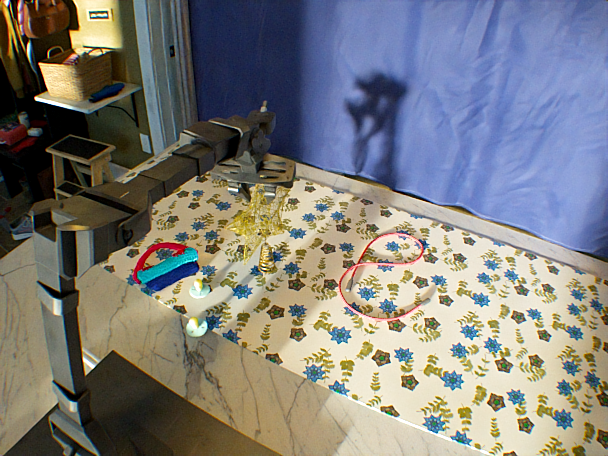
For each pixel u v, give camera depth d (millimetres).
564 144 940
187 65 1349
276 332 837
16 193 2689
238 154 633
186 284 935
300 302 902
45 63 2024
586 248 1032
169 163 535
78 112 2503
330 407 708
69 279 386
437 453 631
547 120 932
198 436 628
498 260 1011
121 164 2610
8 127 2365
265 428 673
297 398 722
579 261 1008
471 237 1082
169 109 2213
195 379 745
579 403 677
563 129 924
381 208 1178
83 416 439
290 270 979
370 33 1052
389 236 1081
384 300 908
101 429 454
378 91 1140
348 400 719
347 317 870
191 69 1372
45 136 2417
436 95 1052
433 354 794
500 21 876
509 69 924
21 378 702
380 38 1053
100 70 2011
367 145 1249
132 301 890
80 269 387
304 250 1034
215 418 657
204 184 1262
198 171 554
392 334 835
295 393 730
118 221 405
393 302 904
